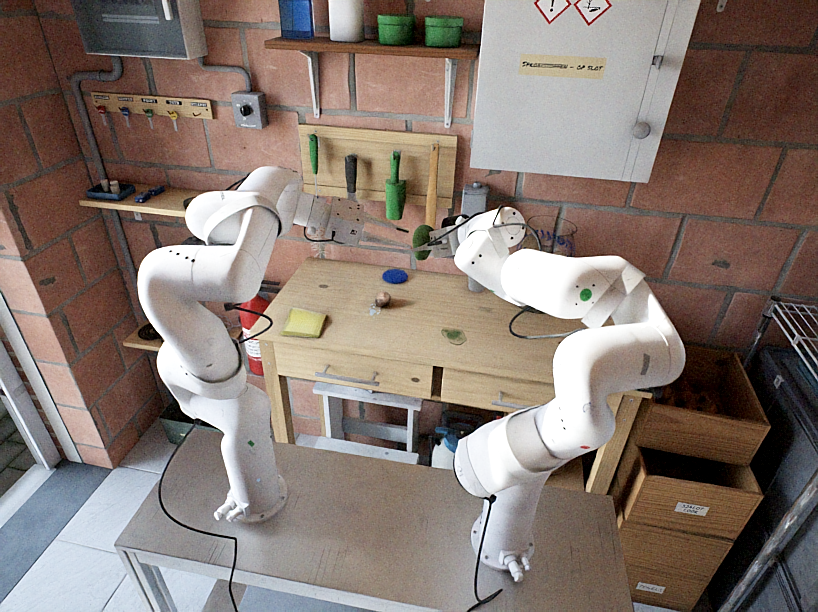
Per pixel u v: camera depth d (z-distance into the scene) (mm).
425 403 1904
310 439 2118
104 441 1900
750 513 1305
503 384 1252
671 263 1428
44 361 1711
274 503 1083
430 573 978
